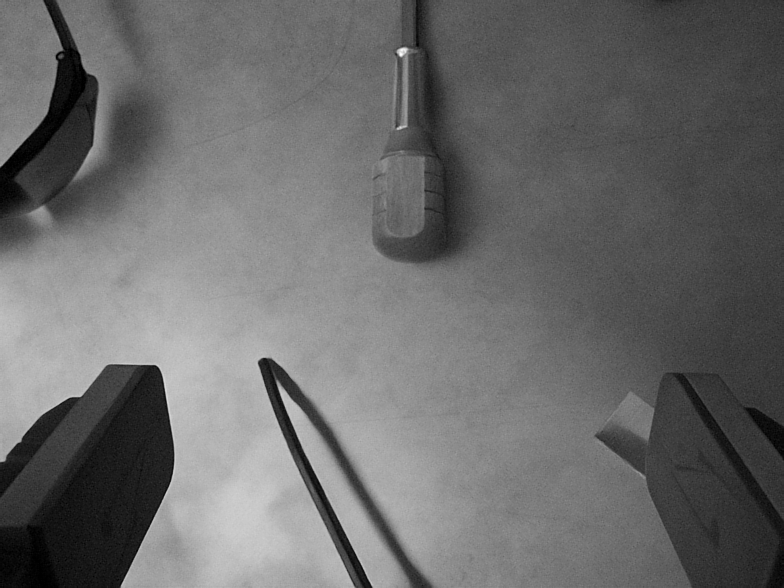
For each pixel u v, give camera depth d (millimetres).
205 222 323
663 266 293
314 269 314
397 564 298
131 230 328
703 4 300
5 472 88
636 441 287
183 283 322
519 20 311
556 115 305
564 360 295
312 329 312
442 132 311
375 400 305
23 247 335
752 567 78
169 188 327
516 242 302
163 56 333
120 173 331
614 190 298
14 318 333
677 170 295
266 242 318
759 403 283
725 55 297
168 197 327
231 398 314
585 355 294
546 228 301
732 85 295
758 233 289
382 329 307
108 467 90
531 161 304
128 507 96
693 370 288
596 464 290
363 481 303
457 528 295
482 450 297
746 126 293
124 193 330
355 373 307
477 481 296
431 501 298
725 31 298
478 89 311
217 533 310
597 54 304
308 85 322
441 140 311
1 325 333
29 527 74
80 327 327
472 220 306
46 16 344
